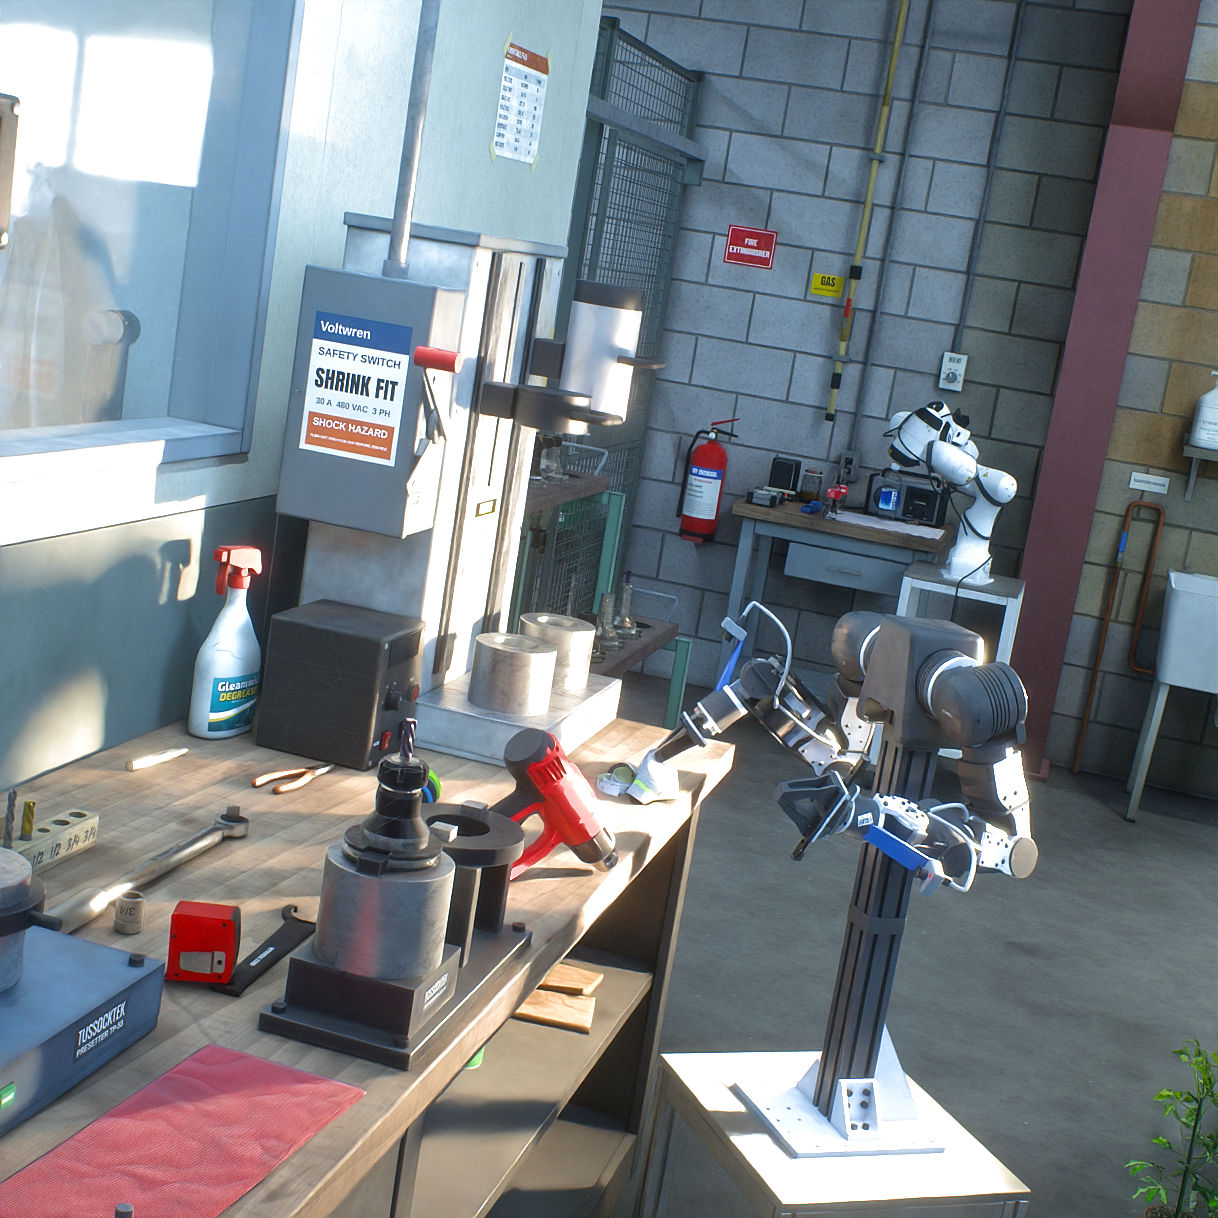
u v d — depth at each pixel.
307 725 2.661
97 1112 1.569
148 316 4.363
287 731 2.671
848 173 7.130
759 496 6.825
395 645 2.658
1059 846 6.102
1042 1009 4.627
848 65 7.074
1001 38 6.910
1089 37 6.825
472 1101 2.575
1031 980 4.818
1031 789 6.788
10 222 4.332
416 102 2.622
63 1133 1.526
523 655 2.805
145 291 4.356
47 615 2.364
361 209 3.056
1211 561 6.958
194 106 4.258
